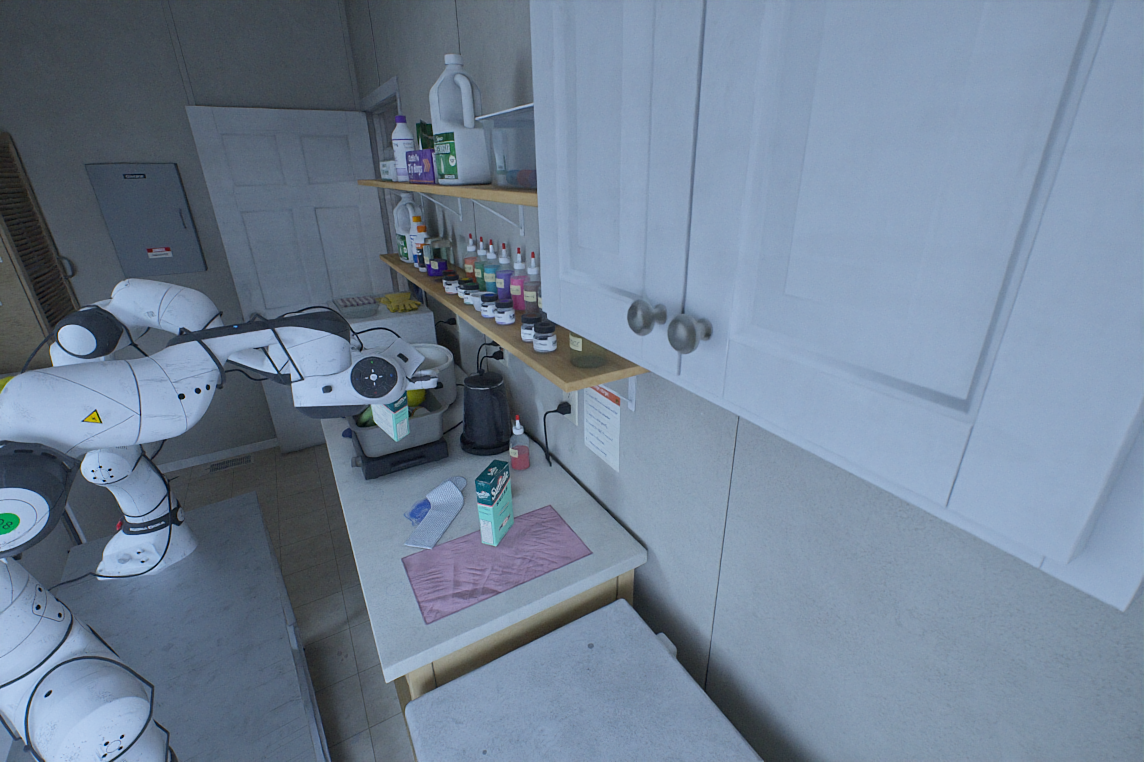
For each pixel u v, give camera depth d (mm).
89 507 2033
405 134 1555
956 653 605
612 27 460
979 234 257
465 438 1561
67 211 2546
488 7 1315
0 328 2172
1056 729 531
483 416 1505
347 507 1312
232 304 3024
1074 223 221
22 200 2327
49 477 541
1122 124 203
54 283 2453
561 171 595
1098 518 249
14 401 551
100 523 2093
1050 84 225
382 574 1093
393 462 1424
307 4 2744
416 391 1538
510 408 1811
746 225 377
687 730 829
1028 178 238
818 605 774
